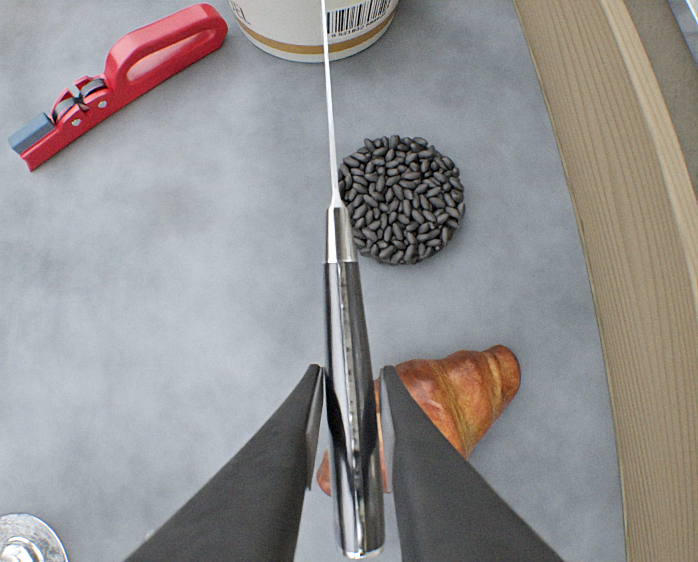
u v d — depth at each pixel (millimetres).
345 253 153
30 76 369
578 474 319
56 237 341
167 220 346
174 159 356
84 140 357
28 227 341
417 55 382
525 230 354
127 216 346
